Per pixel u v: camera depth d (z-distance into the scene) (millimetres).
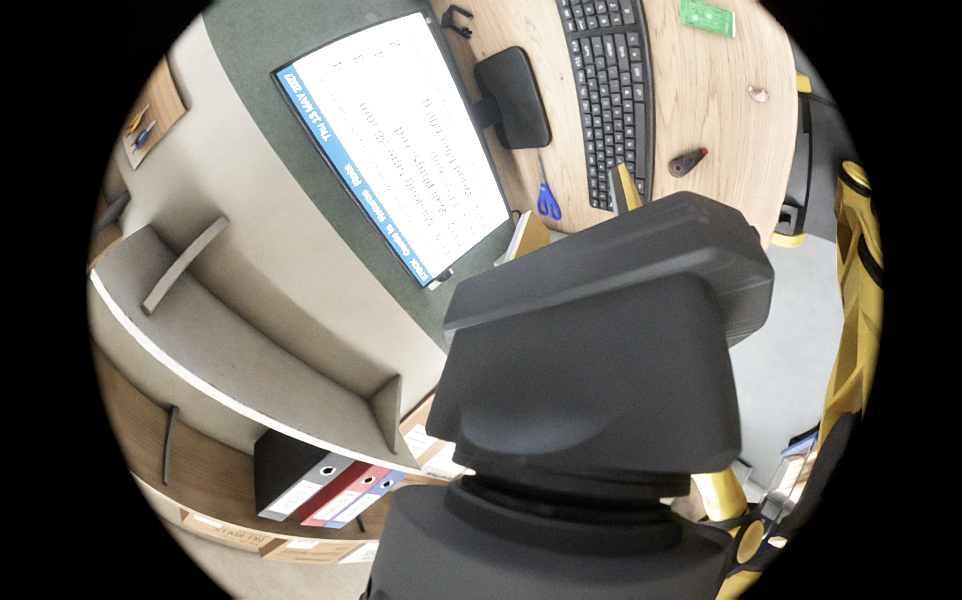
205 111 270
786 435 1052
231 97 293
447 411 73
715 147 277
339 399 627
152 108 166
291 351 573
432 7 418
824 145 288
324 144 344
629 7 205
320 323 598
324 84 303
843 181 235
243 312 467
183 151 272
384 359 767
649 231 57
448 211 521
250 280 457
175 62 153
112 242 178
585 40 286
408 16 317
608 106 347
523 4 309
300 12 281
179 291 300
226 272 417
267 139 377
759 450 1378
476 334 86
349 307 632
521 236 127
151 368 326
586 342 56
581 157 486
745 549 158
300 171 443
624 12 216
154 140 206
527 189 690
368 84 341
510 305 78
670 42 218
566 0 248
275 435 556
